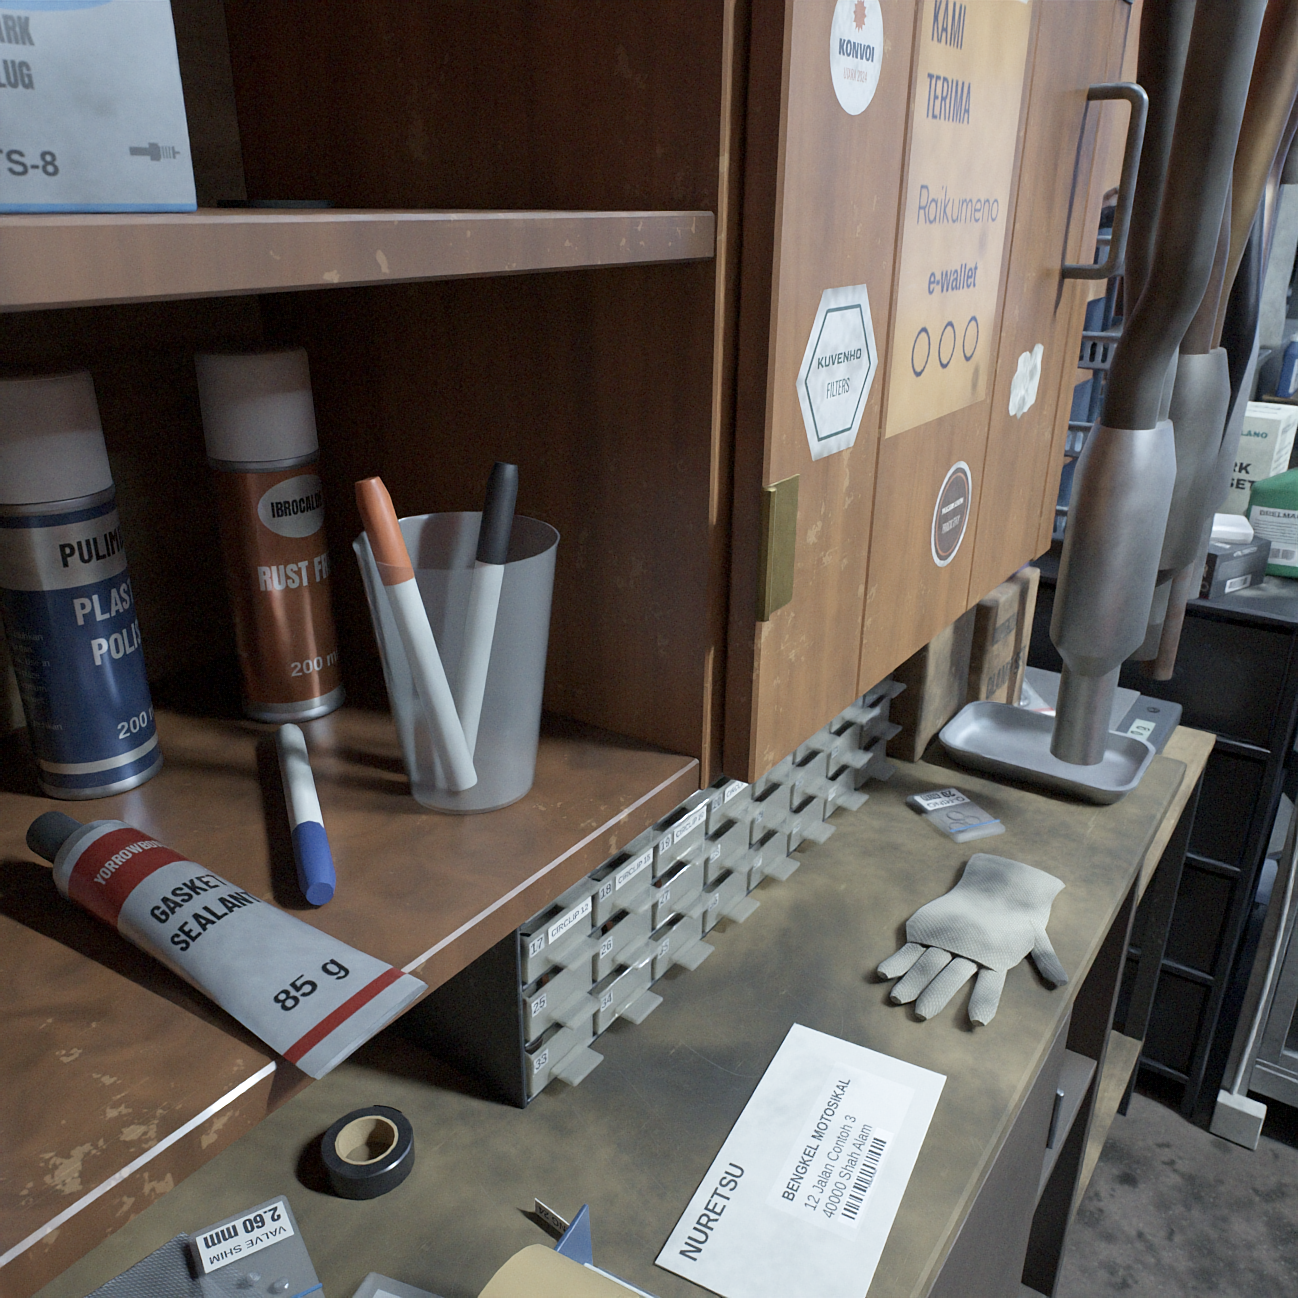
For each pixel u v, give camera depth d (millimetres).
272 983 354
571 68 446
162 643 597
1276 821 2787
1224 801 1694
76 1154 302
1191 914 1779
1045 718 1220
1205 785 1704
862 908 928
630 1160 684
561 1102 727
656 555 497
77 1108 317
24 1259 277
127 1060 335
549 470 518
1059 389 811
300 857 418
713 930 899
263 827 459
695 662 503
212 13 542
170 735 538
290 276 277
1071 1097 1263
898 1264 617
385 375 562
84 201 275
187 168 293
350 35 507
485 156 484
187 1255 620
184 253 253
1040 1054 775
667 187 437
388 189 522
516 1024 697
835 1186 664
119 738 478
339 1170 652
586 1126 708
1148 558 915
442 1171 675
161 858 390
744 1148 690
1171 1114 1890
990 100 575
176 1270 611
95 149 274
